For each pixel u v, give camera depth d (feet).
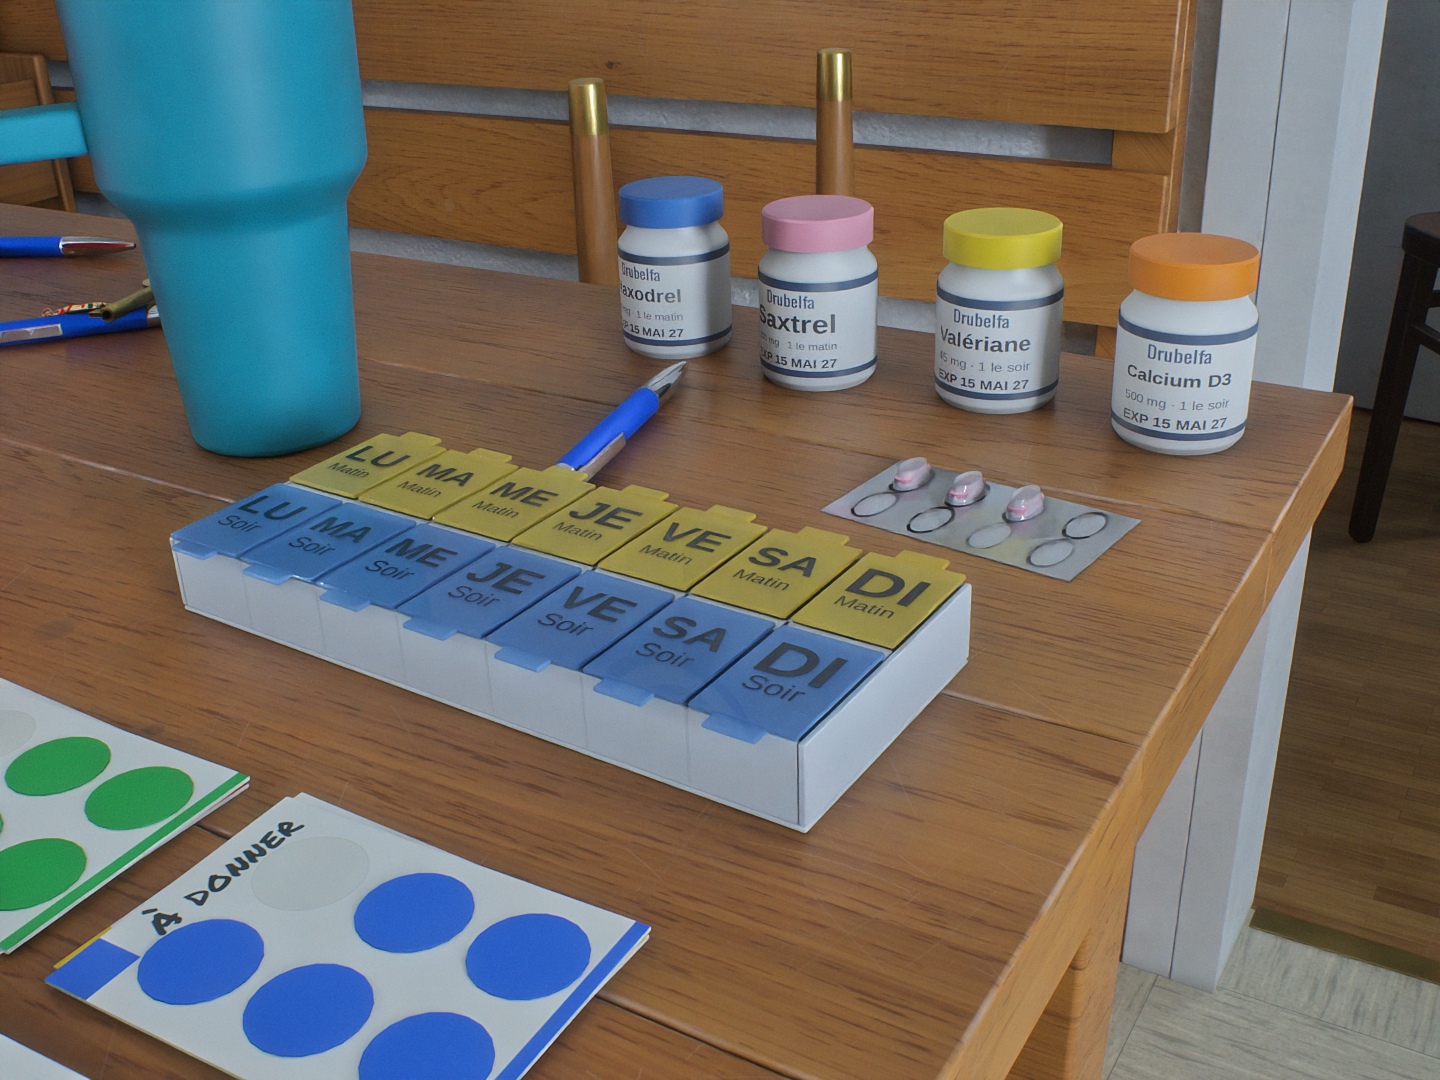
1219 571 1.439
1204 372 1.639
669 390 1.885
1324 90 3.218
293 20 1.567
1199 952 4.289
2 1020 0.951
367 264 2.561
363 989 0.951
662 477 1.693
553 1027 0.918
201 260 1.662
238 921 1.015
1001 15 3.397
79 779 1.175
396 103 4.659
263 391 1.744
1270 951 4.471
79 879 1.064
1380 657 5.954
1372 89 3.551
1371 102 3.575
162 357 2.154
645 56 3.920
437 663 1.259
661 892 1.045
